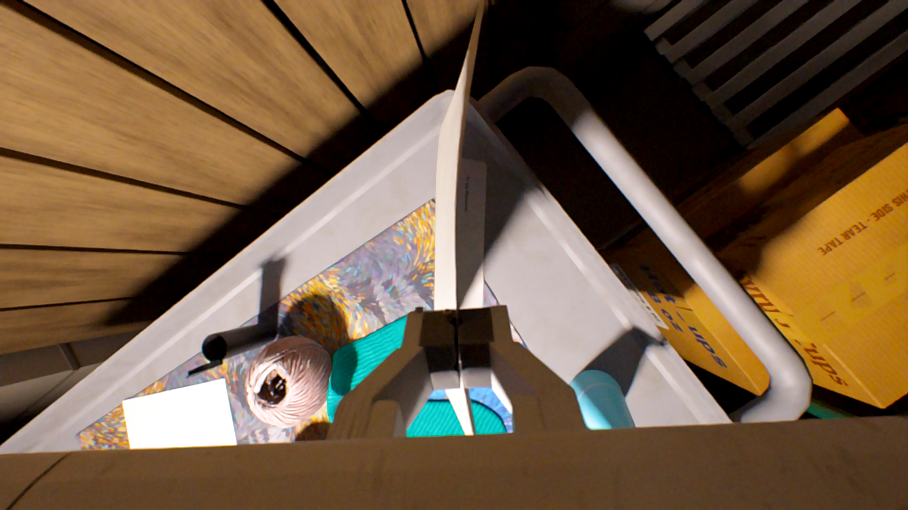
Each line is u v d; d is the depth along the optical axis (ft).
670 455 0.174
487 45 2.319
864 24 2.867
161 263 2.100
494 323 0.315
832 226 1.593
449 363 0.311
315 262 1.315
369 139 2.387
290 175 2.166
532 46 2.731
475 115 1.161
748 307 0.991
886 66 2.984
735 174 2.241
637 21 3.249
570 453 0.181
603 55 3.454
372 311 1.274
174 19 1.088
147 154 1.425
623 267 2.712
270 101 1.589
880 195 1.524
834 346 1.532
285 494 0.177
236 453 0.202
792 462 0.165
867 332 1.509
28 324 1.827
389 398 0.270
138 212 1.654
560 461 0.177
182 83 1.271
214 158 1.666
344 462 0.189
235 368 1.335
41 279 1.628
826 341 1.542
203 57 1.240
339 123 2.036
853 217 1.558
